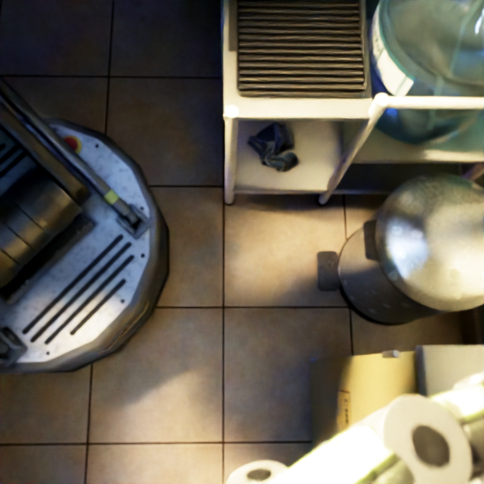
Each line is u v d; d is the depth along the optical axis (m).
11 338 0.970
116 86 1.404
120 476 1.180
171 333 1.256
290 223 1.328
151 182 1.344
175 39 1.442
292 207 1.338
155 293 1.152
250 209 1.334
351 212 1.339
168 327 1.259
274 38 0.881
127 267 1.039
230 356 1.247
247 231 1.320
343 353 1.256
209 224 1.322
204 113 1.392
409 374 0.547
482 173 1.124
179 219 1.323
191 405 1.219
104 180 1.080
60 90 1.397
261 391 1.231
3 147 1.089
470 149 1.062
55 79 1.404
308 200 1.343
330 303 1.283
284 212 1.334
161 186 1.343
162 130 1.378
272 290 1.287
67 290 1.024
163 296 1.276
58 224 0.975
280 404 1.225
